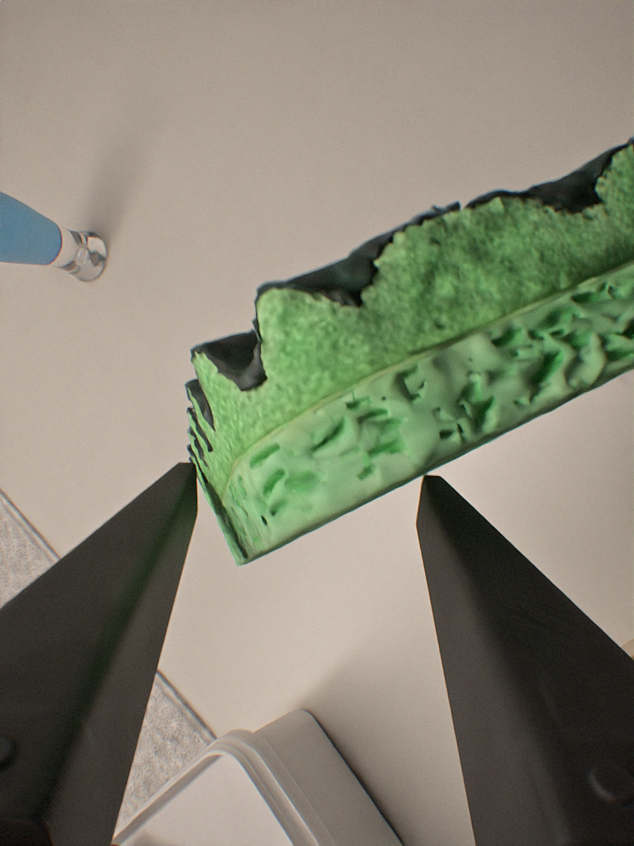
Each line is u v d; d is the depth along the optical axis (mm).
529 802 72
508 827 77
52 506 548
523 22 369
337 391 81
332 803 367
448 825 376
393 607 397
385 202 407
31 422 565
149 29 510
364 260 85
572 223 92
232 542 142
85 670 81
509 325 86
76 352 540
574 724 76
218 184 472
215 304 470
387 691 397
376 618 402
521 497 362
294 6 445
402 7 406
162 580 112
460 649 103
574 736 75
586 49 352
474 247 87
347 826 362
